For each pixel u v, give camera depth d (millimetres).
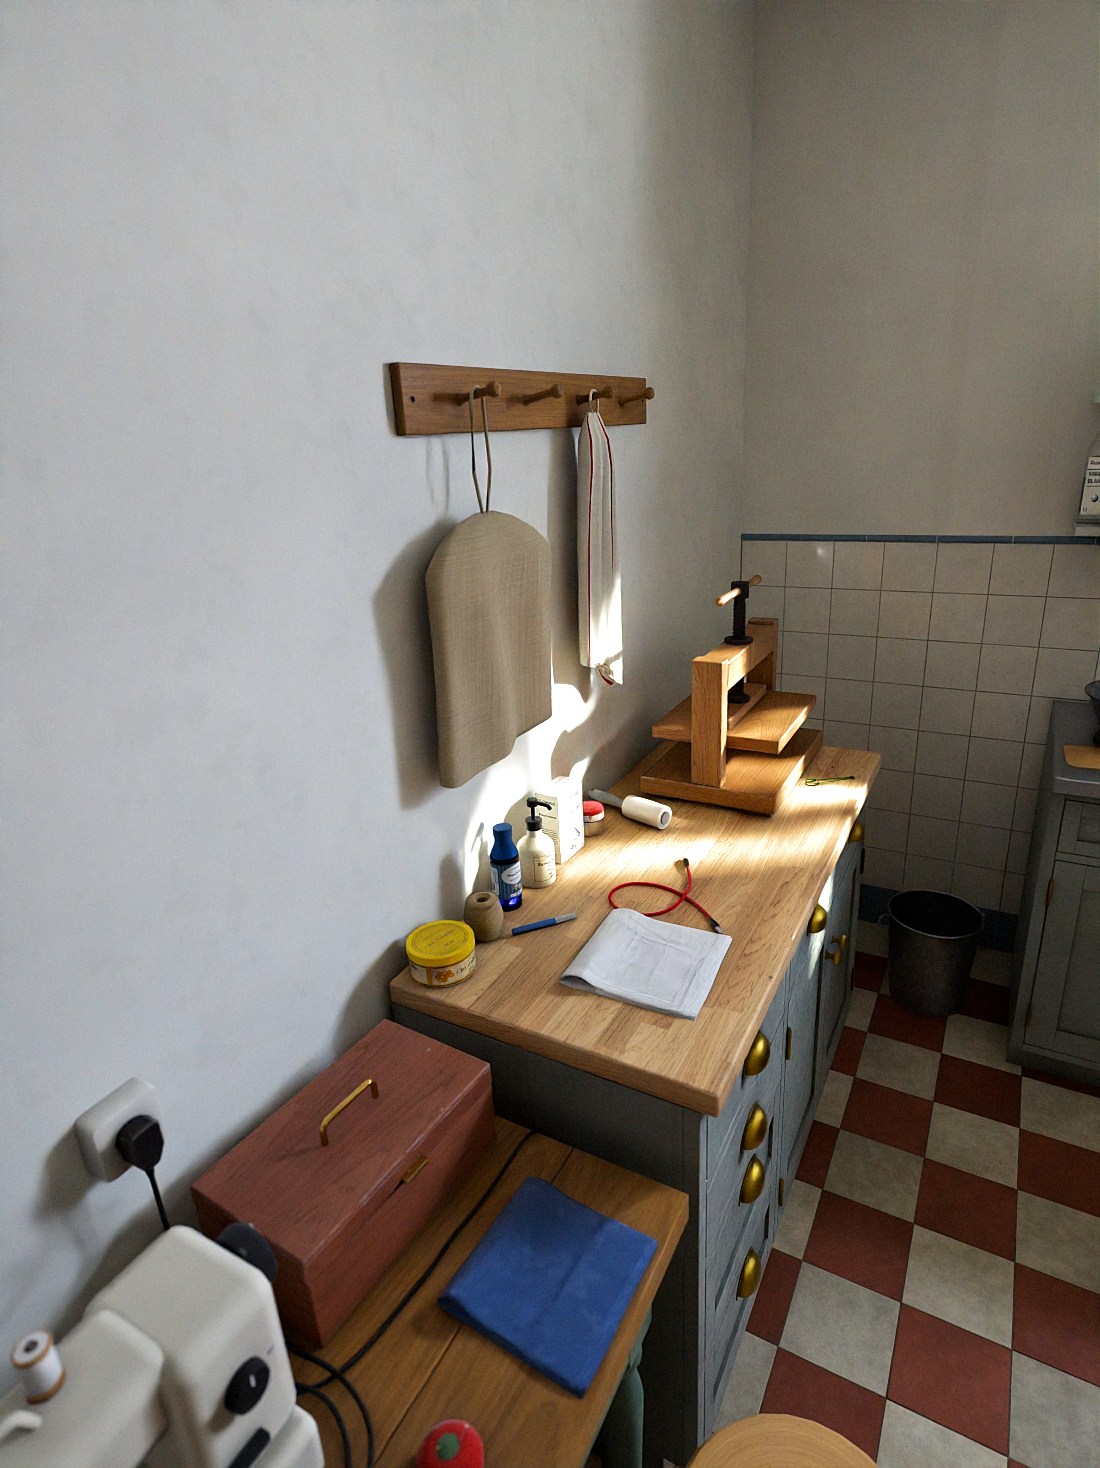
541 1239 1042
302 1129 1063
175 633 944
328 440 1111
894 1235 1842
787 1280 1759
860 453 2501
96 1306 722
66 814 859
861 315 2384
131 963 947
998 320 2234
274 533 1051
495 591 1372
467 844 1529
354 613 1194
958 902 2561
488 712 1404
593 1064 1166
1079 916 2041
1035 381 2237
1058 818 1984
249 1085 1129
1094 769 1965
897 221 2272
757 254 2464
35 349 780
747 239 2453
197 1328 697
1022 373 2245
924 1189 1947
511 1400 878
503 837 1470
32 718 818
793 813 1829
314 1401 888
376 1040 1213
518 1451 834
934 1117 2142
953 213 2207
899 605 2582
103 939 913
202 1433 690
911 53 2144
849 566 2617
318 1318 924
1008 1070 2281
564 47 1490
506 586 1412
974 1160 2015
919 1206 1906
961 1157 2024
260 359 1000
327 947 1231
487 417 1389
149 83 844
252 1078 1132
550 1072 1215
